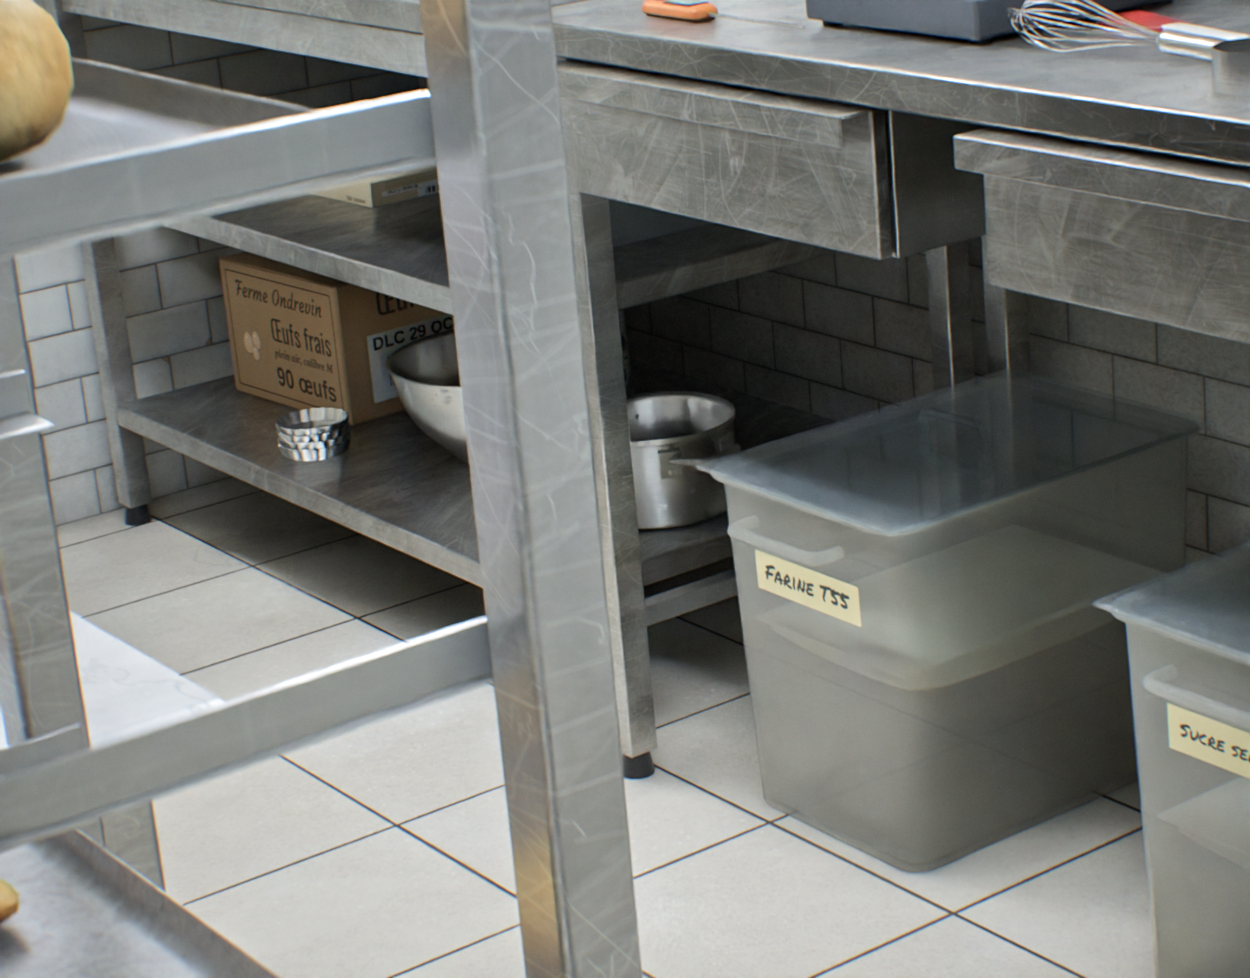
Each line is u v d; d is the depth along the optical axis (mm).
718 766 3163
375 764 3244
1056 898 2792
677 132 2727
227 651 3632
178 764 659
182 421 3982
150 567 3976
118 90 756
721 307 3979
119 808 651
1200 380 3228
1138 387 3316
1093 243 2284
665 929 2794
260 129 639
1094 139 2242
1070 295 2322
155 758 655
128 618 3781
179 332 4251
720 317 3987
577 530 686
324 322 3872
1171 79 2279
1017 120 2311
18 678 1002
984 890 2820
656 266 3226
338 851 3027
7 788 633
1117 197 2200
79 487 4200
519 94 650
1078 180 2231
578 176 2892
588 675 697
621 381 3015
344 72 4336
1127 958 2663
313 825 3096
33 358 4112
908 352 3656
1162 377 3278
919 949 2712
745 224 2673
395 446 3784
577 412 679
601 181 2859
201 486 4324
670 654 3501
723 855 2944
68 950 875
